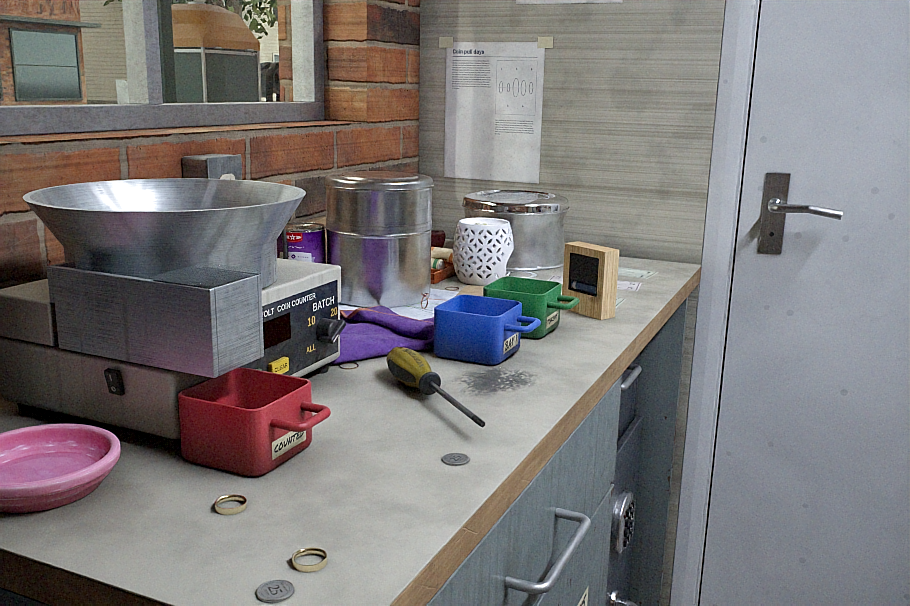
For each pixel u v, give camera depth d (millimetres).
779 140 1580
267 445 723
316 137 1508
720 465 1758
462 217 1859
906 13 1456
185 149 1215
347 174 1298
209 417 725
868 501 1653
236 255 813
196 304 716
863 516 1663
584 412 957
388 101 1723
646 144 1665
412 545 625
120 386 768
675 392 1708
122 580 573
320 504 682
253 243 822
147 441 793
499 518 745
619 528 1556
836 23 1502
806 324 1630
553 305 1133
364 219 1244
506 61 1744
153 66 1275
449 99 1812
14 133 1072
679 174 1651
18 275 992
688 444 1760
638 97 1652
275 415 728
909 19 1456
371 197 1235
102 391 785
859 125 1521
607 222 1730
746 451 1730
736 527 1772
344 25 1632
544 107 1732
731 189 1621
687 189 1651
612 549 1580
